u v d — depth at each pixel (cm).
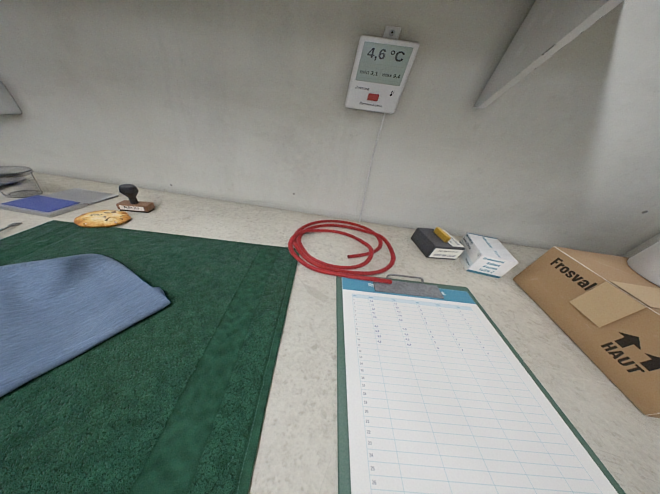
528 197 48.3
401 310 31.3
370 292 33.8
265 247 41.0
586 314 29.6
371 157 45.6
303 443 17.7
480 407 21.4
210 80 40.7
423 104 39.3
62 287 26.5
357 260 41.6
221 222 48.0
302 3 32.8
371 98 37.6
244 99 42.2
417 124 41.5
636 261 32.1
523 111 38.3
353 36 34.5
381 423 19.3
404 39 34.0
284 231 47.9
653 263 29.8
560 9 25.2
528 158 43.1
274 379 21.7
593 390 24.7
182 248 37.6
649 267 30.0
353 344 25.6
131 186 44.1
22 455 15.1
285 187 53.9
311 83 39.2
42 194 49.1
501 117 39.2
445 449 18.2
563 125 38.9
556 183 45.6
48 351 20.2
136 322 24.2
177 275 31.9
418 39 33.9
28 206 42.0
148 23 36.4
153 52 38.9
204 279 31.9
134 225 42.7
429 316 30.9
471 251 43.5
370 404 20.4
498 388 23.2
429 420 19.9
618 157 41.2
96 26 37.5
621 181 43.9
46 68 42.7
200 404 18.9
